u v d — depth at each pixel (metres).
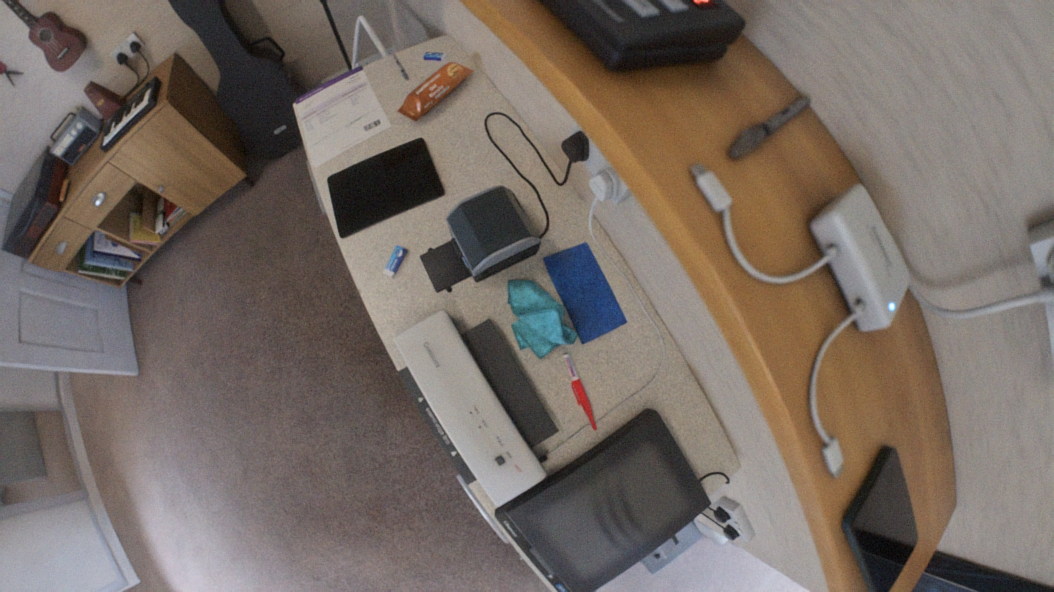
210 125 0.949
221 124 1.059
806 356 0.148
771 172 0.171
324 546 1.079
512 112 0.727
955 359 0.149
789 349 0.147
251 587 0.938
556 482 0.530
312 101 0.684
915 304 0.174
